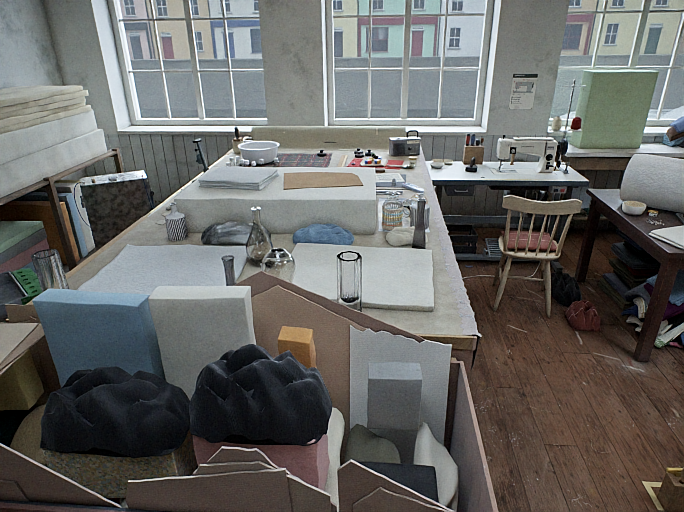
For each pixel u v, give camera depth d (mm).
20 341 1484
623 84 3909
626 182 3061
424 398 1614
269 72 4353
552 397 2573
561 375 2736
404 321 1660
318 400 1128
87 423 1165
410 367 1449
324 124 4509
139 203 3631
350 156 3896
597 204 3436
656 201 3000
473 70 4471
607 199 3292
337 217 2356
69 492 1100
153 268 2041
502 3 3966
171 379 1489
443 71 4493
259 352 1173
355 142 4194
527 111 4308
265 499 1039
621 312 3338
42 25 4259
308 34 4191
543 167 3715
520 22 4013
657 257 2674
